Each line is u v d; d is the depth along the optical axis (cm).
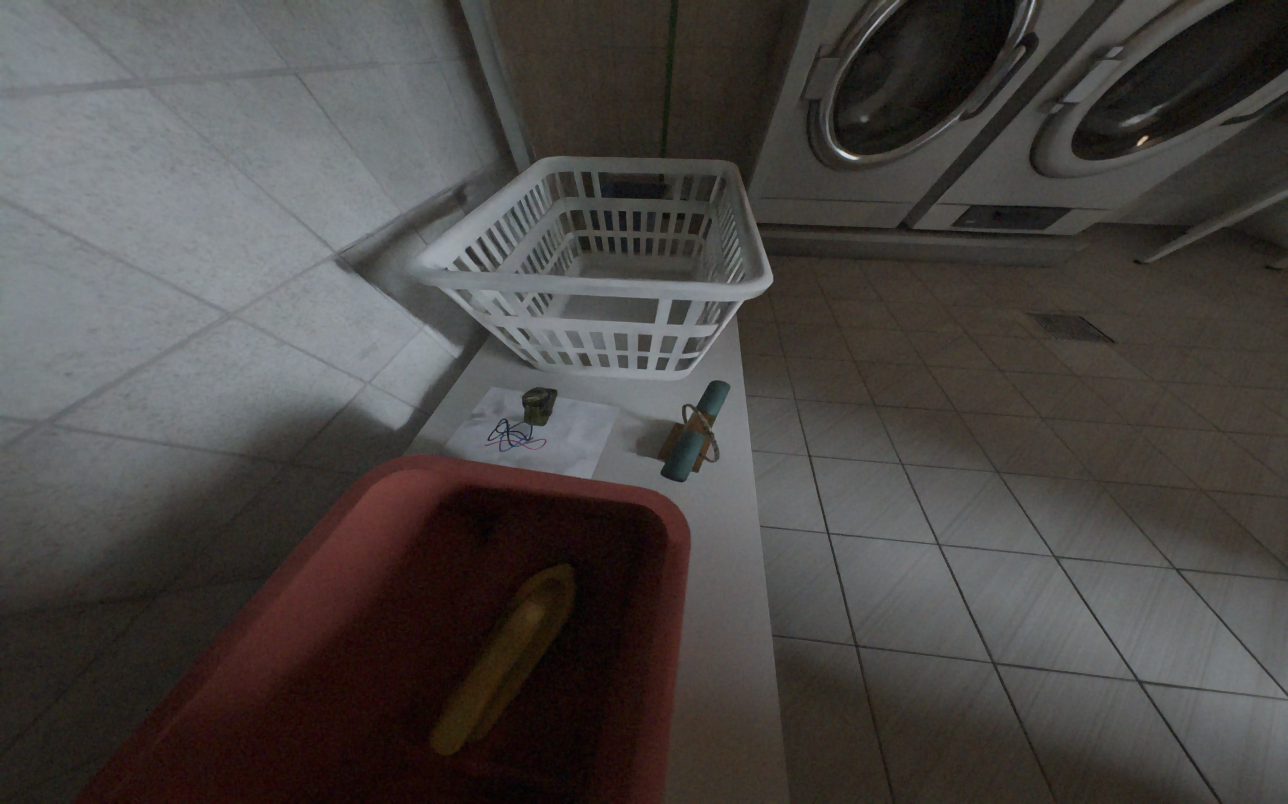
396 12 36.8
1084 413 70.9
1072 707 39.7
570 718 25.2
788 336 89.2
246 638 14.9
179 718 13.1
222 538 27.9
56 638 20.4
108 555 21.9
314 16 29.2
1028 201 97.5
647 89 116.0
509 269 43.8
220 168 24.7
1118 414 71.0
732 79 111.2
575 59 90.1
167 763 13.0
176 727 13.1
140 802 12.4
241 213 26.2
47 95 17.7
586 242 126.2
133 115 20.5
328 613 18.5
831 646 43.7
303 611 17.1
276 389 30.3
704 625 29.4
